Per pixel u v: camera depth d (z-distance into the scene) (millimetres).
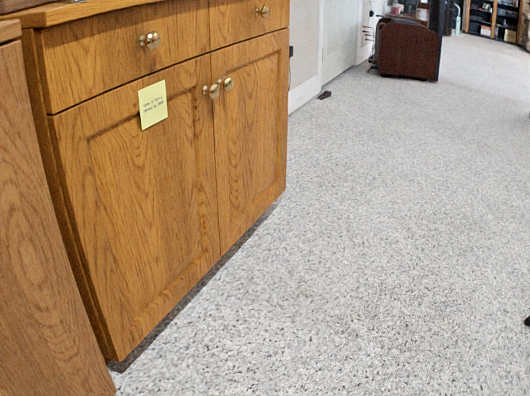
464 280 1209
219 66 957
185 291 1068
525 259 1275
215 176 1072
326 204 1591
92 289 768
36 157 534
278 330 1077
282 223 1489
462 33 5963
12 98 473
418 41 2940
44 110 590
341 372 954
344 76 3140
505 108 2684
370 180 1747
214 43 914
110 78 673
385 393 892
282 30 1195
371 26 3718
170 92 827
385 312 1118
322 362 983
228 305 1156
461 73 3483
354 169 1830
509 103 2800
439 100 2725
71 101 612
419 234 1421
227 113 1057
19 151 505
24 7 594
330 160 1903
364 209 1560
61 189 662
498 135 2226
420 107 2572
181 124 890
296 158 1919
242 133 1140
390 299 1160
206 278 1250
